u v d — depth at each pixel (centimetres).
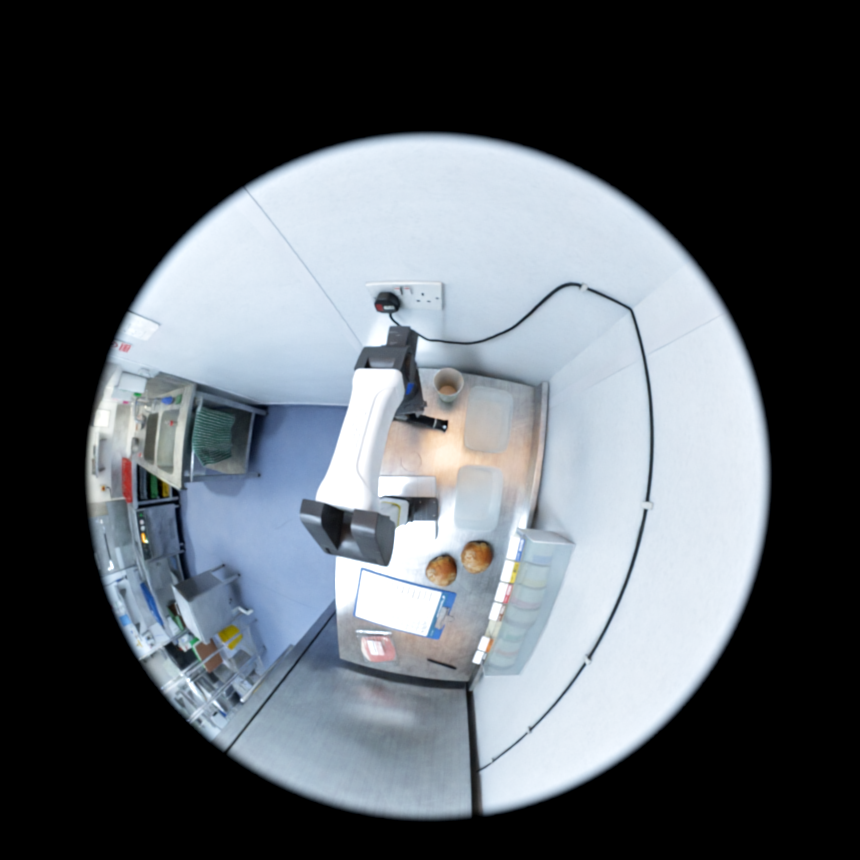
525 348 48.7
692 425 13.1
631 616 18.4
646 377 20.7
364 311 42.0
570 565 39.6
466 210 13.9
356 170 6.5
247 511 169.4
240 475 140.6
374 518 21.5
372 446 24.5
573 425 47.0
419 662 71.8
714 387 8.3
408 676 75.3
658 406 19.5
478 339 49.9
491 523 67.8
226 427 111.3
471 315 40.3
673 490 16.6
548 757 13.0
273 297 31.5
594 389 37.4
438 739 41.0
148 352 27.7
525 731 24.9
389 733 41.9
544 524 56.9
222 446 106.8
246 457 146.3
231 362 63.5
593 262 15.6
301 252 20.4
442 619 68.8
